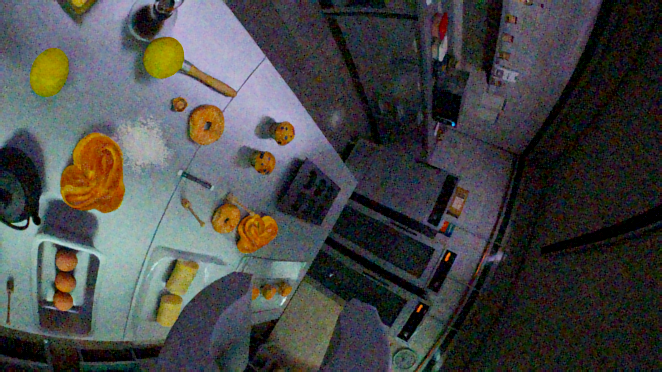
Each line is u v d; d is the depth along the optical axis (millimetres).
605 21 528
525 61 1446
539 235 2001
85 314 239
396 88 2050
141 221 372
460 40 1742
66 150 195
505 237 2383
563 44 1008
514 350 1279
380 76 2009
